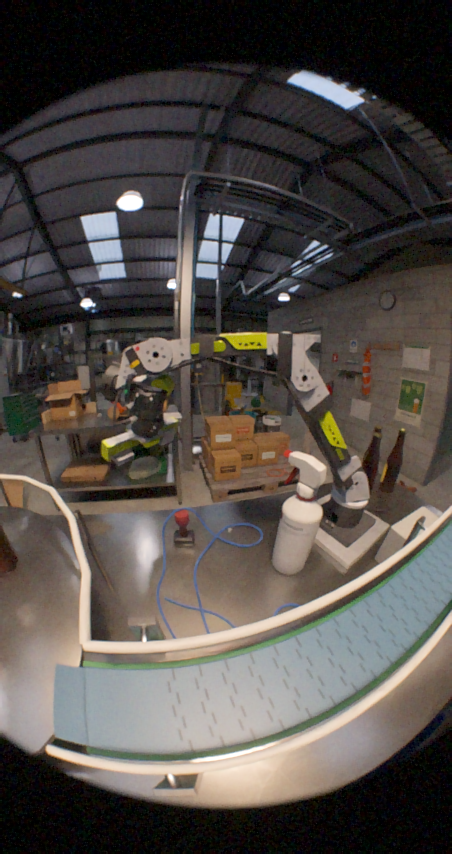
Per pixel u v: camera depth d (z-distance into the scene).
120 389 0.338
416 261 3.951
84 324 8.827
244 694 0.100
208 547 0.435
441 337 1.576
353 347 3.073
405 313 1.990
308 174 2.483
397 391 2.389
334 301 3.258
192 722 0.070
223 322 10.594
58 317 8.175
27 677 0.058
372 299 2.459
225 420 2.335
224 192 1.324
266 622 0.130
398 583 0.188
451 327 1.400
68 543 0.260
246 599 0.315
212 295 9.013
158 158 2.153
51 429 1.382
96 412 1.926
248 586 0.343
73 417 1.690
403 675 0.053
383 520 0.477
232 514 0.553
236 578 0.361
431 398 1.880
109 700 0.075
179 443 3.407
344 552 0.383
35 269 4.588
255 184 1.264
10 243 2.860
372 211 3.265
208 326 10.599
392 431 2.535
